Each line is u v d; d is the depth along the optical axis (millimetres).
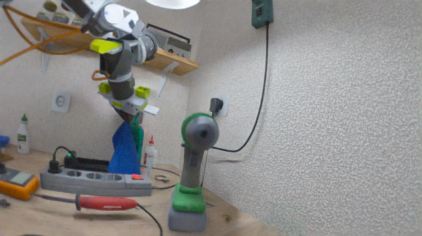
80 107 460
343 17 217
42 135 357
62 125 414
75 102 446
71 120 438
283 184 306
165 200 337
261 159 370
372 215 131
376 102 169
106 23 204
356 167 186
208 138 173
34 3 246
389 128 143
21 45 257
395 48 126
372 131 172
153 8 608
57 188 202
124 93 313
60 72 397
